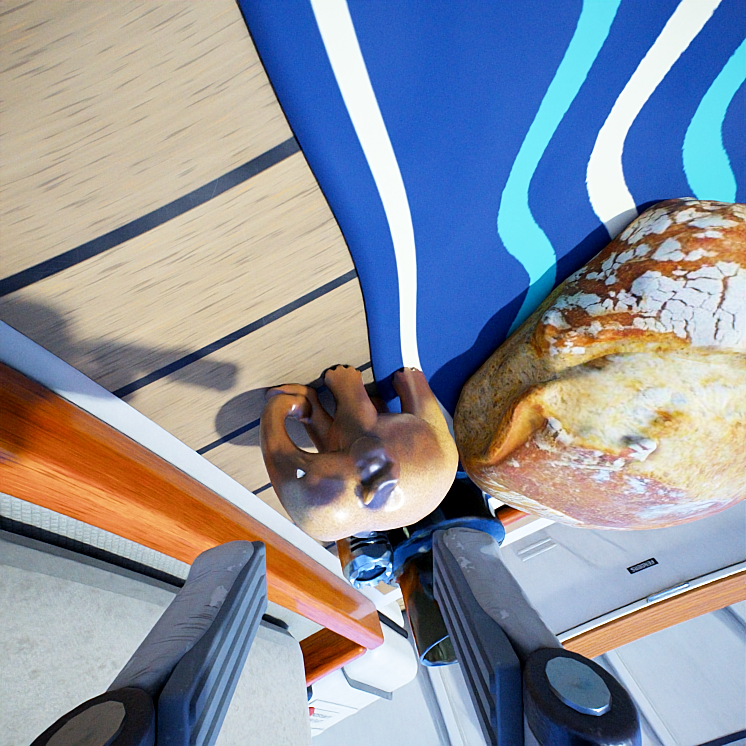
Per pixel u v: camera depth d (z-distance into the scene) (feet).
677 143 0.619
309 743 1.097
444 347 0.735
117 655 0.709
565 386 0.620
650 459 0.602
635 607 5.213
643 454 0.594
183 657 0.196
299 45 0.418
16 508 0.688
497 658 0.189
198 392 0.643
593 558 5.682
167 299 0.536
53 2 0.371
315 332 0.634
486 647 0.197
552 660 0.183
